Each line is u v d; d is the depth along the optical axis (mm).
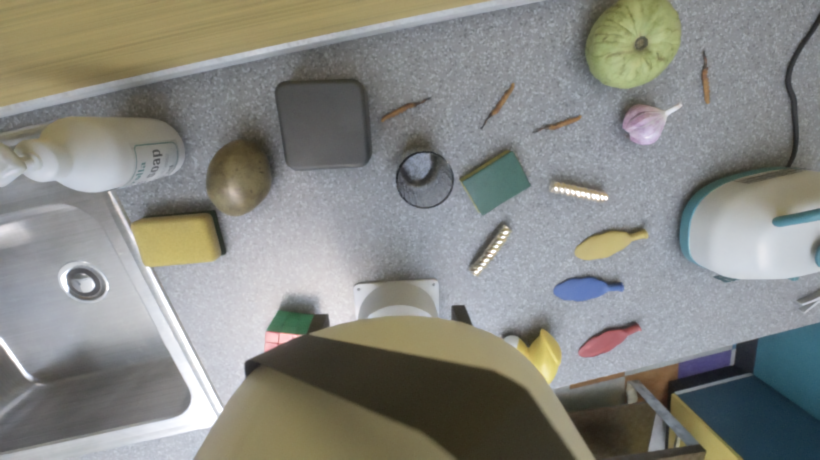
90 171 320
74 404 645
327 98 387
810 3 458
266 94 434
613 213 529
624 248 549
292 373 52
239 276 506
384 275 526
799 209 422
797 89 494
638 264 561
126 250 476
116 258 650
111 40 283
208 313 519
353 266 517
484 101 461
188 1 247
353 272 520
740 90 487
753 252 447
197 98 428
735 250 462
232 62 409
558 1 431
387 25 406
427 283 531
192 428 577
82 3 216
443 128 467
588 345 597
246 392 63
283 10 303
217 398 564
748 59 474
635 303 585
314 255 506
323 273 516
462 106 460
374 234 504
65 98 401
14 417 643
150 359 722
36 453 568
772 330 633
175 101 427
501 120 470
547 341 530
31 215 606
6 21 215
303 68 429
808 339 1459
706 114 494
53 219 617
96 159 320
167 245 446
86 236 632
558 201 514
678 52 463
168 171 424
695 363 1842
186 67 401
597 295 562
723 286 591
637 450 1778
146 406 603
